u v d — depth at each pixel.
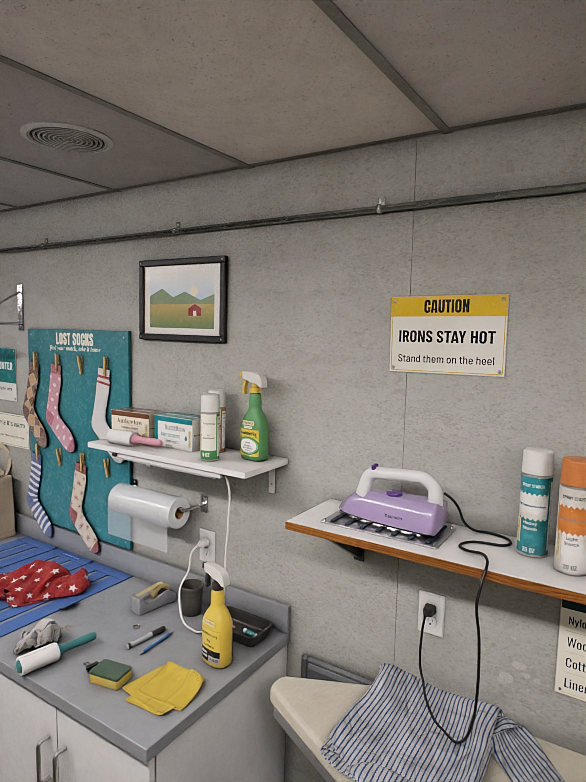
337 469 1.602
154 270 1.931
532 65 1.012
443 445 1.425
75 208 2.152
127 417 1.892
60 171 1.773
